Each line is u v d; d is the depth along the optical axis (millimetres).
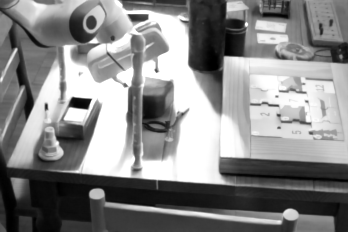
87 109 2058
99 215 1529
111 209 1523
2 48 3942
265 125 1936
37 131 1977
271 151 1846
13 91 3599
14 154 1893
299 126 1951
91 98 2039
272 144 1869
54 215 1979
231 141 1876
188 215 1506
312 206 1902
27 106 2432
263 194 1824
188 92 2151
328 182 1832
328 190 1807
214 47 2203
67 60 2283
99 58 1962
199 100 2119
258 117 1980
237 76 2131
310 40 2430
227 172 1846
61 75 2053
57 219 1994
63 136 1954
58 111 2056
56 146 1870
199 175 1844
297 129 1940
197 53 2216
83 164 1871
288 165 1826
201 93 2149
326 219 2901
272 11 2584
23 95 2377
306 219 2900
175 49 2341
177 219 1514
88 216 2189
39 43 1891
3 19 2215
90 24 1821
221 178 1837
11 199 2186
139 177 1833
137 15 2477
